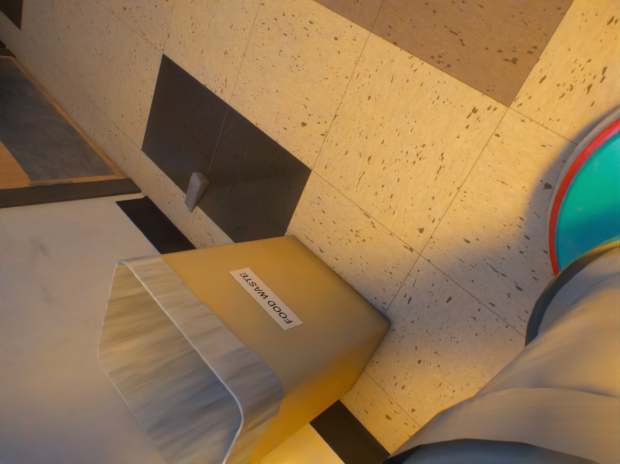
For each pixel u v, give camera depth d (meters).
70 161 1.544
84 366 0.992
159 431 0.888
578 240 0.626
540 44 0.757
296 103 1.091
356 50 0.970
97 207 1.424
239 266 0.955
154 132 1.463
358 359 0.973
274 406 0.744
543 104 0.768
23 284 1.103
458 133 0.863
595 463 0.105
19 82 1.847
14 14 1.966
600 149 0.596
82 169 1.533
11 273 1.116
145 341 1.023
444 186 0.895
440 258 0.923
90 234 1.319
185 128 1.363
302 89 1.074
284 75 1.101
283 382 0.757
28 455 0.820
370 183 0.998
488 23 0.802
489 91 0.818
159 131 1.446
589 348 0.167
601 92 0.715
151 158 1.495
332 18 0.995
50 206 1.353
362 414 1.108
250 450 0.793
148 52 1.420
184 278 0.859
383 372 1.051
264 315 0.863
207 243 1.380
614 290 0.234
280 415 0.802
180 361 1.018
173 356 1.025
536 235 0.805
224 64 1.222
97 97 1.646
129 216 1.439
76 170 1.517
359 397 1.106
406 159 0.937
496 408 0.130
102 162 1.606
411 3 0.882
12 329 1.001
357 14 0.956
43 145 1.563
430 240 0.930
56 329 1.039
